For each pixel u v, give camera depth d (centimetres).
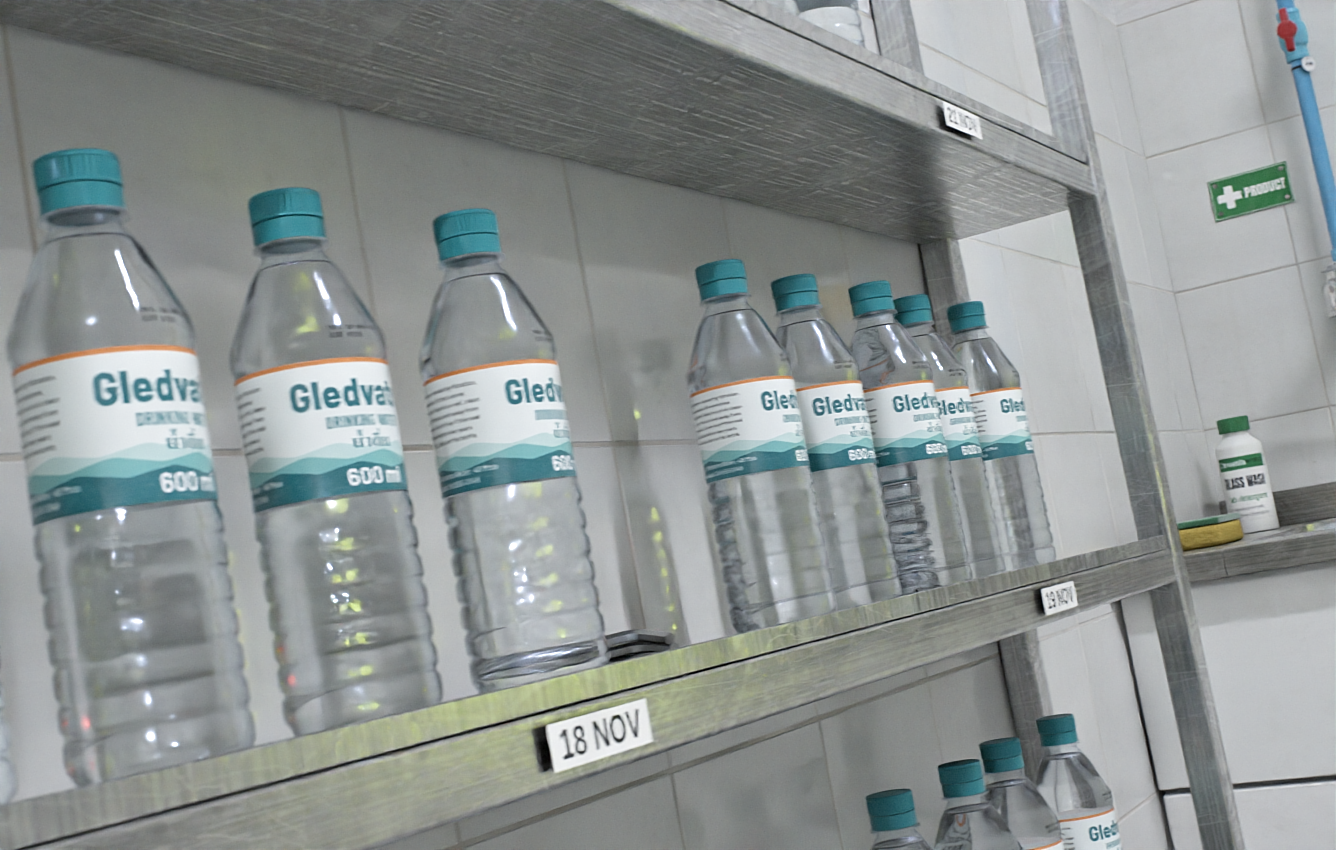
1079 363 191.8
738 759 107.8
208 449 59.3
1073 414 185.8
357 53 79.1
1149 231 234.5
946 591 98.2
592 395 102.0
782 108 101.1
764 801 109.6
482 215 77.5
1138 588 132.2
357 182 86.9
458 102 89.0
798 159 114.3
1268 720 175.9
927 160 121.2
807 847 113.2
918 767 131.2
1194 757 141.9
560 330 100.5
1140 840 174.7
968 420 125.0
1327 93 228.9
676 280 114.1
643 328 109.0
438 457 76.1
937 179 128.1
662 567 104.8
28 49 70.2
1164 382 223.9
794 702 79.3
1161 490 143.4
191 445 58.1
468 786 57.8
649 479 105.7
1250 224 234.3
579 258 104.2
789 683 79.3
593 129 98.5
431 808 55.9
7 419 65.4
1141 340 218.1
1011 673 150.3
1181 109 239.2
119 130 73.6
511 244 97.9
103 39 72.0
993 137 124.4
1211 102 237.0
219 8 70.8
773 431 97.4
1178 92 239.4
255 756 49.8
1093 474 187.5
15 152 68.5
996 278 172.7
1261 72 233.5
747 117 101.7
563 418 76.7
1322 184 224.2
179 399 58.0
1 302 66.3
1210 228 237.2
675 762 101.4
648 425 106.9
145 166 74.5
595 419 101.7
